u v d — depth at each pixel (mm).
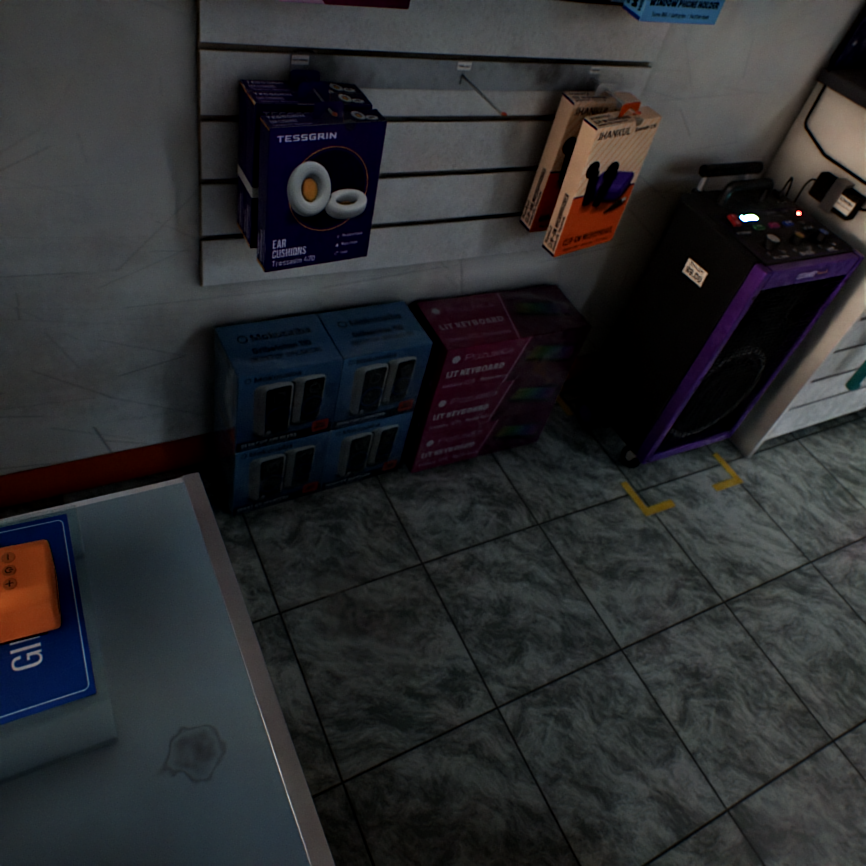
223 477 1570
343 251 1215
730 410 1877
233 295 1367
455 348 1511
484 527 1712
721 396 1790
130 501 897
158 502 905
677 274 1641
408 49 1172
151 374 1408
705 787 1412
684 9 1191
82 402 1379
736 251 1500
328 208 1139
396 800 1266
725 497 1975
